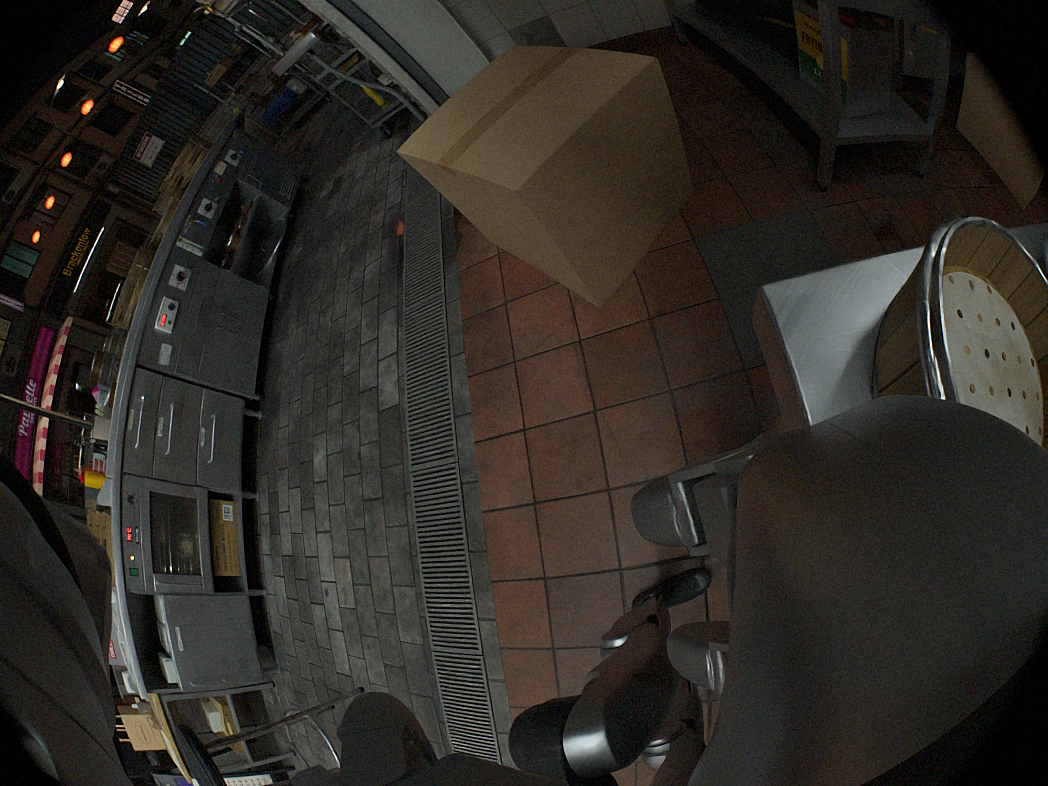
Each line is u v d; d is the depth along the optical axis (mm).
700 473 97
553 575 992
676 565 851
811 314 135
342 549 1379
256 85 2686
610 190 790
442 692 1052
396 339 1462
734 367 884
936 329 62
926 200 565
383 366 1463
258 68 2473
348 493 1417
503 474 1128
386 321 1512
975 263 62
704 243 975
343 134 2408
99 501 926
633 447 971
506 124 717
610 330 1069
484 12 1058
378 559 1283
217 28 1709
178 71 1956
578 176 707
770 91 907
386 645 1193
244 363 1773
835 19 235
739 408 859
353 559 1342
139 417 1177
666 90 658
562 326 1140
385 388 1431
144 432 1190
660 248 1043
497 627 1028
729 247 936
